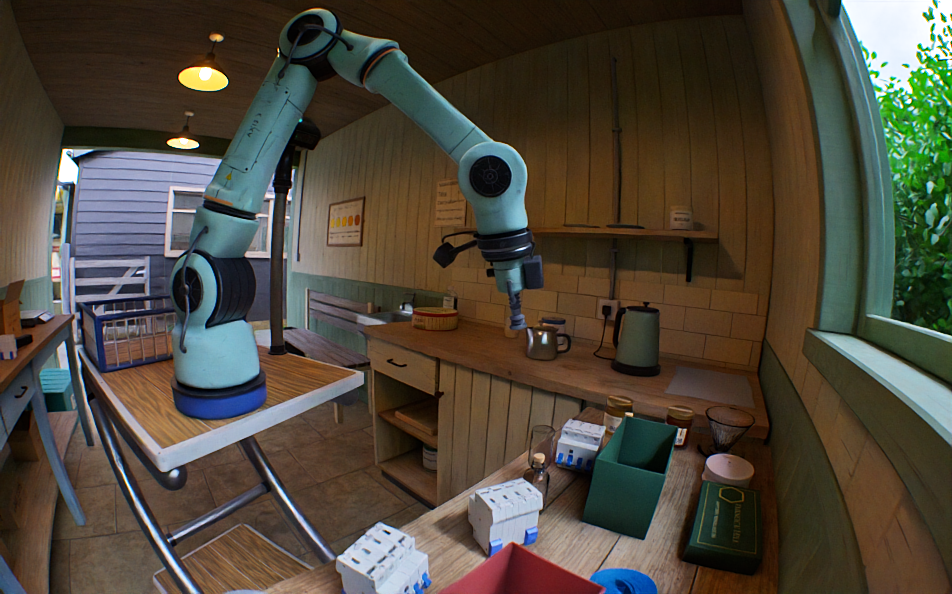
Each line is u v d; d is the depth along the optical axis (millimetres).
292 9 1208
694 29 1120
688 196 1259
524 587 265
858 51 275
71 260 2411
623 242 1457
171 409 395
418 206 2295
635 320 1101
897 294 1113
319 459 1863
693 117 1204
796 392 489
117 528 756
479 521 394
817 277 451
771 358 832
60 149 1455
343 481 1688
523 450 1124
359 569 251
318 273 3290
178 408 397
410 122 2342
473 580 237
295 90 414
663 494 492
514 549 273
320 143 3308
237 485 1421
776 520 355
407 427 1608
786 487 384
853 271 364
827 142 371
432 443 1478
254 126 407
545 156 1681
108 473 1043
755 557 270
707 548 312
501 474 576
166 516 997
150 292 3530
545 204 1696
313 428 2244
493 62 1854
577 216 1591
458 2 1292
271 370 652
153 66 1294
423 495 1516
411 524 426
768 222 1052
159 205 3497
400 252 2424
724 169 1150
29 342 586
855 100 298
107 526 725
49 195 1418
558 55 1583
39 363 647
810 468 307
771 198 1034
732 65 1050
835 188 375
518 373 1109
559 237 1657
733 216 1145
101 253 2866
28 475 463
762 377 981
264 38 1404
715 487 443
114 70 1125
